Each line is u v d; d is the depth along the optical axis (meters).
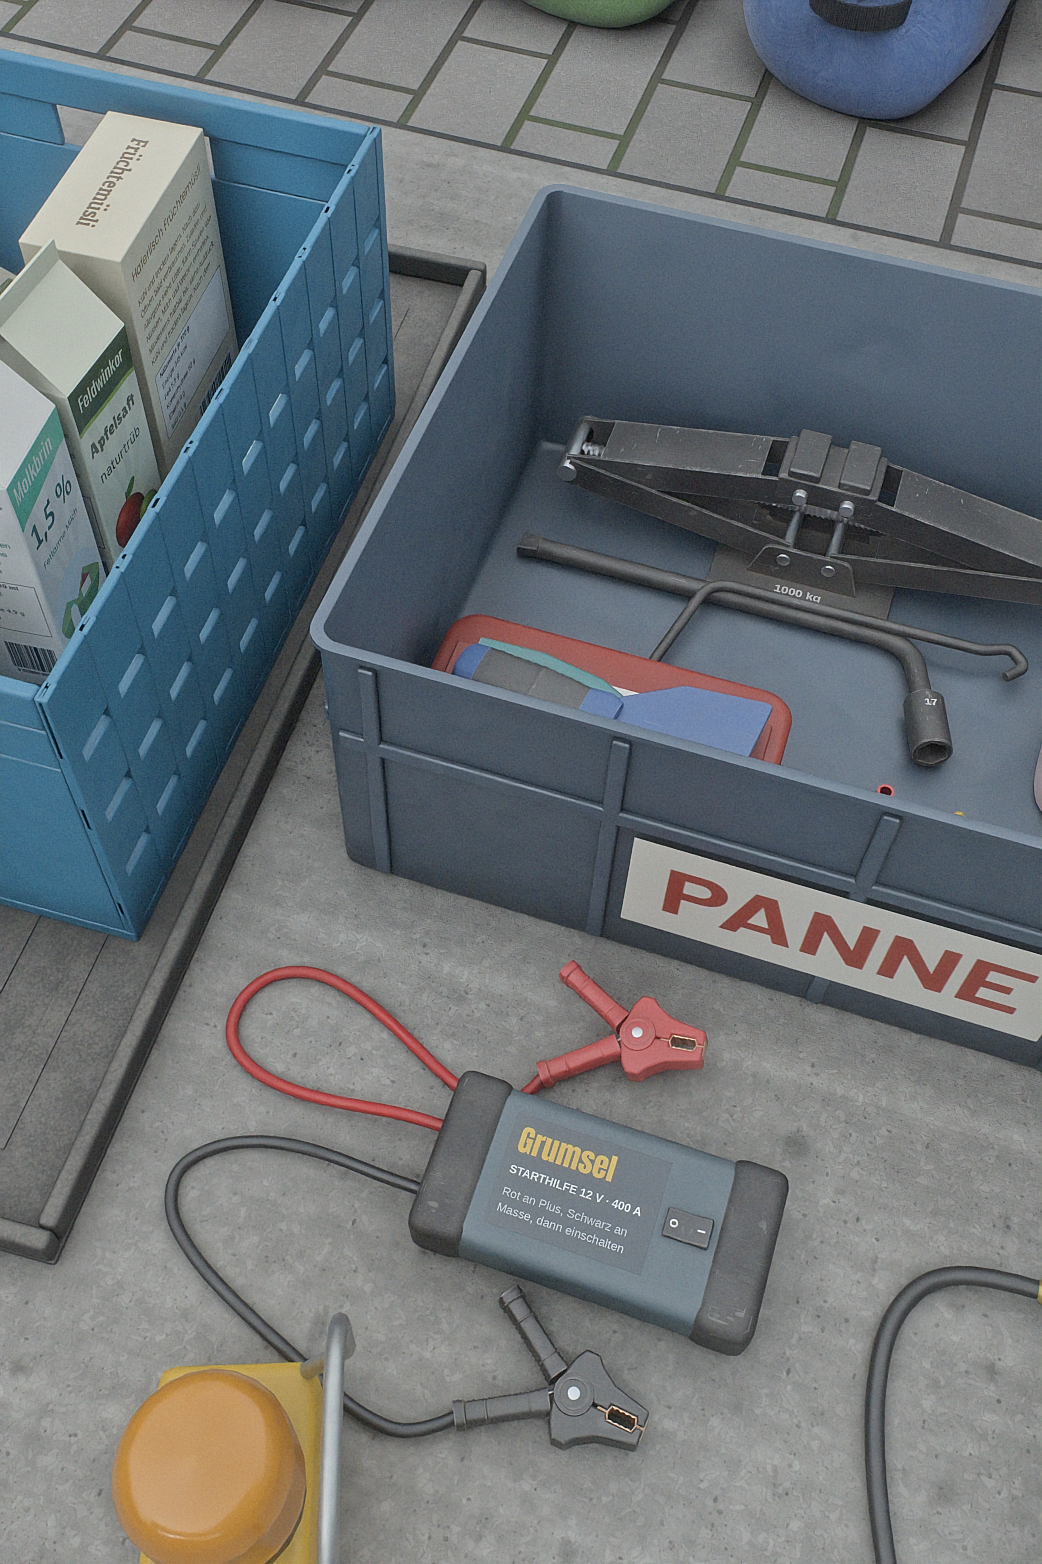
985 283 0.924
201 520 0.827
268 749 0.952
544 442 1.141
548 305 1.037
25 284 0.862
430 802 0.843
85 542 0.948
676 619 1.029
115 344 0.907
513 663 0.922
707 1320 0.745
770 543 1.049
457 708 0.761
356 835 0.901
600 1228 0.767
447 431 0.885
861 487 0.988
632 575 1.057
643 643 1.038
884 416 1.026
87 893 0.858
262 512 0.918
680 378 1.054
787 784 0.724
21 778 0.765
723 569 1.071
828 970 0.843
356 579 0.790
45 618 0.924
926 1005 0.840
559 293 1.029
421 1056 0.858
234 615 0.915
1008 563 1.000
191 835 0.939
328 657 0.762
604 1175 0.781
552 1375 0.752
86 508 0.953
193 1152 0.823
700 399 1.064
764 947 0.845
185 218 0.976
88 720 0.748
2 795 0.787
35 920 0.902
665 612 1.054
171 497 0.779
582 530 1.096
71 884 0.854
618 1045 0.843
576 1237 0.765
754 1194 0.775
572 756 0.763
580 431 1.067
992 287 0.924
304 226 1.029
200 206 0.995
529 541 1.071
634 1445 0.734
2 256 1.132
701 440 1.038
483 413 0.957
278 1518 0.581
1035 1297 0.783
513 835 0.843
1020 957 0.772
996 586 1.015
